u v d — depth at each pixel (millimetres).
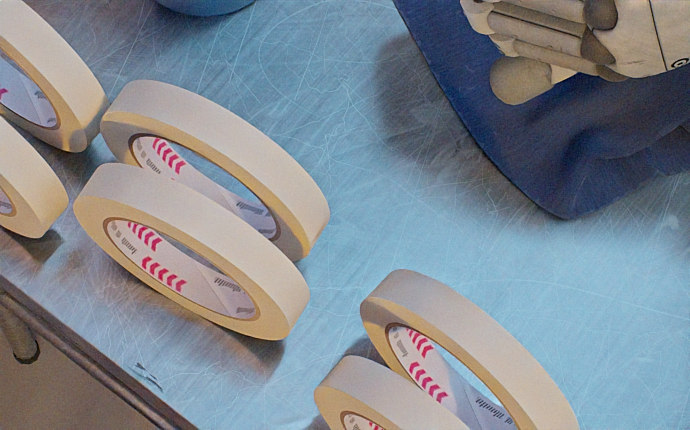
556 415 625
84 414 1434
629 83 760
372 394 614
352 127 768
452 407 702
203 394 714
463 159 766
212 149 640
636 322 742
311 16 788
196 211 627
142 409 1231
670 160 772
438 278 743
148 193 632
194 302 712
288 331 672
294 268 649
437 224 753
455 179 762
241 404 714
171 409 713
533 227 756
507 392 615
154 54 775
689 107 750
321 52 782
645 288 748
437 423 603
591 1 639
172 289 712
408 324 644
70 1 782
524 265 748
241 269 629
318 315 732
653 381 732
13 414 1429
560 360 732
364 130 768
